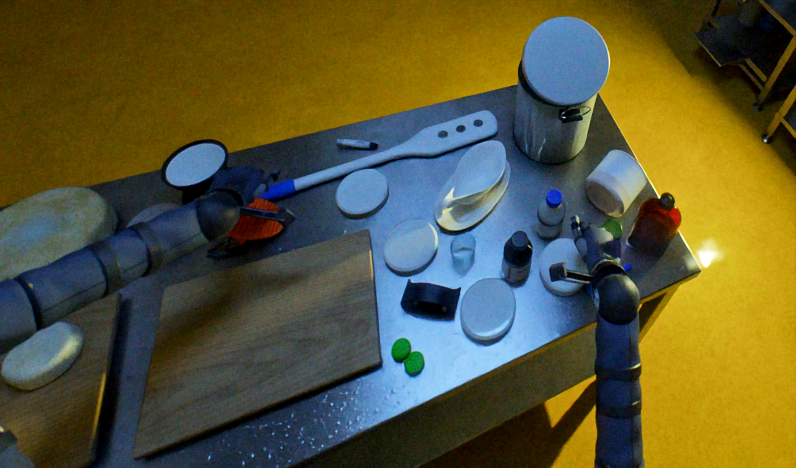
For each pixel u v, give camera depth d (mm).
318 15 2759
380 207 1099
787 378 1741
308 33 2645
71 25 2449
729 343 1799
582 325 988
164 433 760
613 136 1354
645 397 1636
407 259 1006
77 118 2082
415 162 1205
